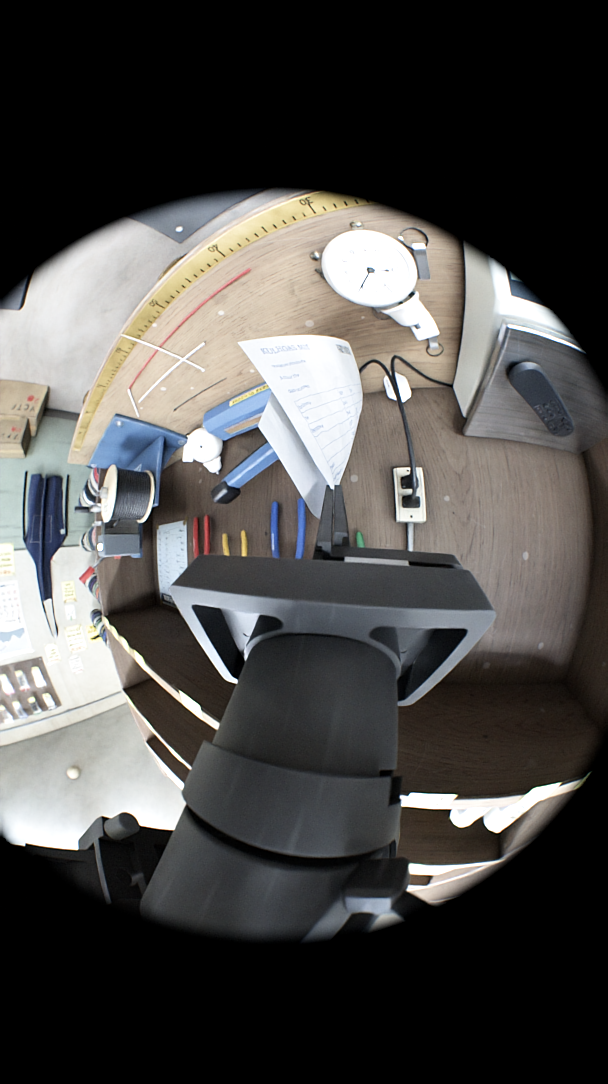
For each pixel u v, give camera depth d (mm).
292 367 92
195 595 60
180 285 71
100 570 562
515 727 94
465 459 210
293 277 75
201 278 68
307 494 128
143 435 393
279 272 69
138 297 249
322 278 72
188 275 59
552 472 106
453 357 125
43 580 813
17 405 353
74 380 560
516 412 90
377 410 277
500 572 197
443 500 244
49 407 646
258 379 270
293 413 100
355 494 326
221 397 316
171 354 180
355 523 332
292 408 99
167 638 475
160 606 743
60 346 281
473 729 135
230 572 62
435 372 172
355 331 146
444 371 161
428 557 60
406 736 170
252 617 81
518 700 131
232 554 494
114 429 331
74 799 319
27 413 436
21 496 675
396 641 58
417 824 131
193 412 355
